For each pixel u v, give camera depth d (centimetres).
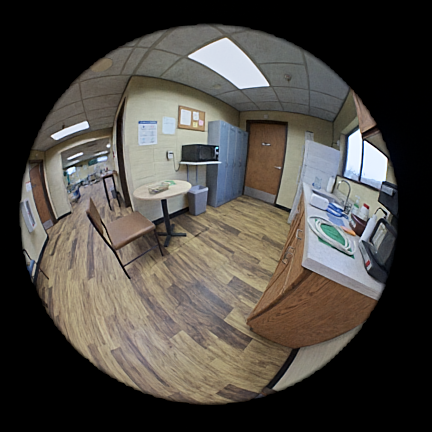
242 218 218.1
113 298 69.3
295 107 121.0
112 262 108.0
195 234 173.0
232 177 260.2
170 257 131.4
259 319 46.6
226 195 267.8
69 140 113.4
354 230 27.9
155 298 83.4
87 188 486.0
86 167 654.3
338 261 18.4
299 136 165.7
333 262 18.8
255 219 216.2
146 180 148.8
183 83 104.4
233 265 125.1
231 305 83.2
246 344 48.3
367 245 14.1
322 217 40.6
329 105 52.3
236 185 287.3
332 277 17.1
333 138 107.6
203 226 191.9
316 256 22.3
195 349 46.1
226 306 82.5
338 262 18.1
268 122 201.5
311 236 30.2
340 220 38.2
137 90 71.8
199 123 169.7
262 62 39.2
